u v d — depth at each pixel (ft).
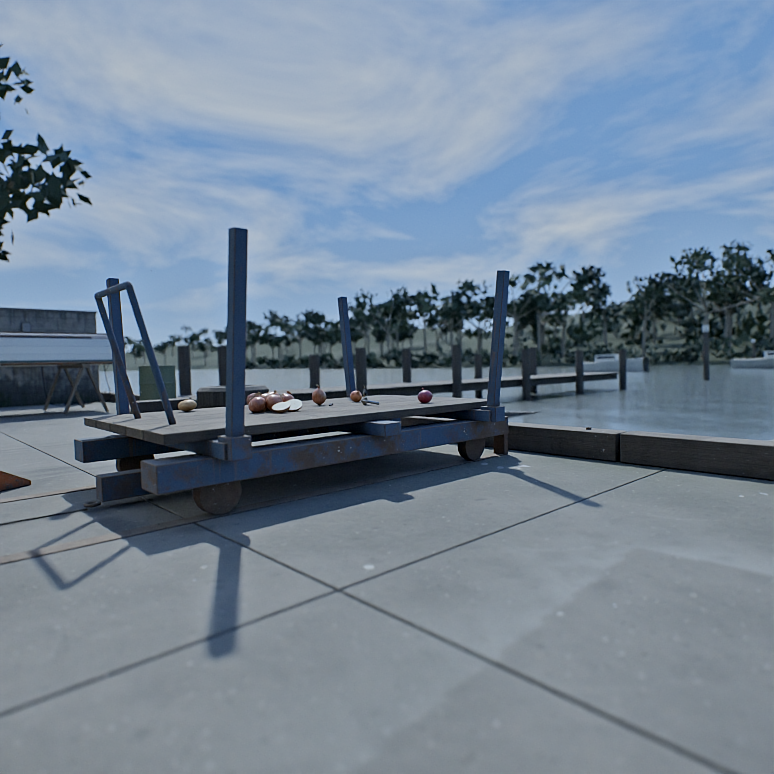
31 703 3.067
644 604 4.102
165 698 3.071
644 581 4.521
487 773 2.460
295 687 3.148
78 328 30.372
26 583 4.775
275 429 7.203
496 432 10.273
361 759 2.564
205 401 15.474
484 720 2.822
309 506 7.146
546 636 3.662
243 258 6.140
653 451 9.172
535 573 4.742
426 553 5.297
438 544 5.549
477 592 4.380
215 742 2.702
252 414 8.462
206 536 5.982
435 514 6.639
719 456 8.453
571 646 3.527
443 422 9.739
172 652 3.594
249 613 4.100
